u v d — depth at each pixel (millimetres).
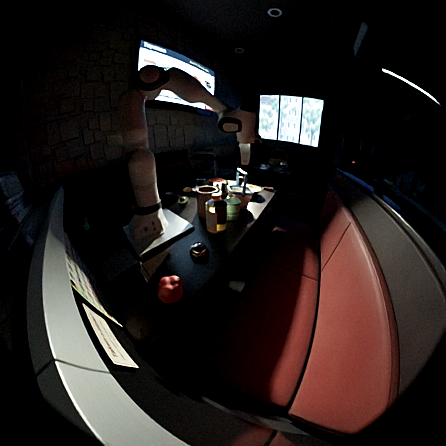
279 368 343
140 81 252
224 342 463
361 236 352
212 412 113
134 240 553
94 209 878
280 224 1246
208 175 2087
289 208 2199
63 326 52
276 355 394
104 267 316
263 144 3148
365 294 217
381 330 109
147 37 491
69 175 694
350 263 360
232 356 409
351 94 1435
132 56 563
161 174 1408
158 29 474
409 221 142
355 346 149
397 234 176
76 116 534
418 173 2079
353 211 491
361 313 196
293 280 724
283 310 574
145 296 366
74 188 694
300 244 997
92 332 116
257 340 463
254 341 460
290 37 635
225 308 1013
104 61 407
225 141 2538
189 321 906
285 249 957
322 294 499
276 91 2228
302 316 530
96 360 57
